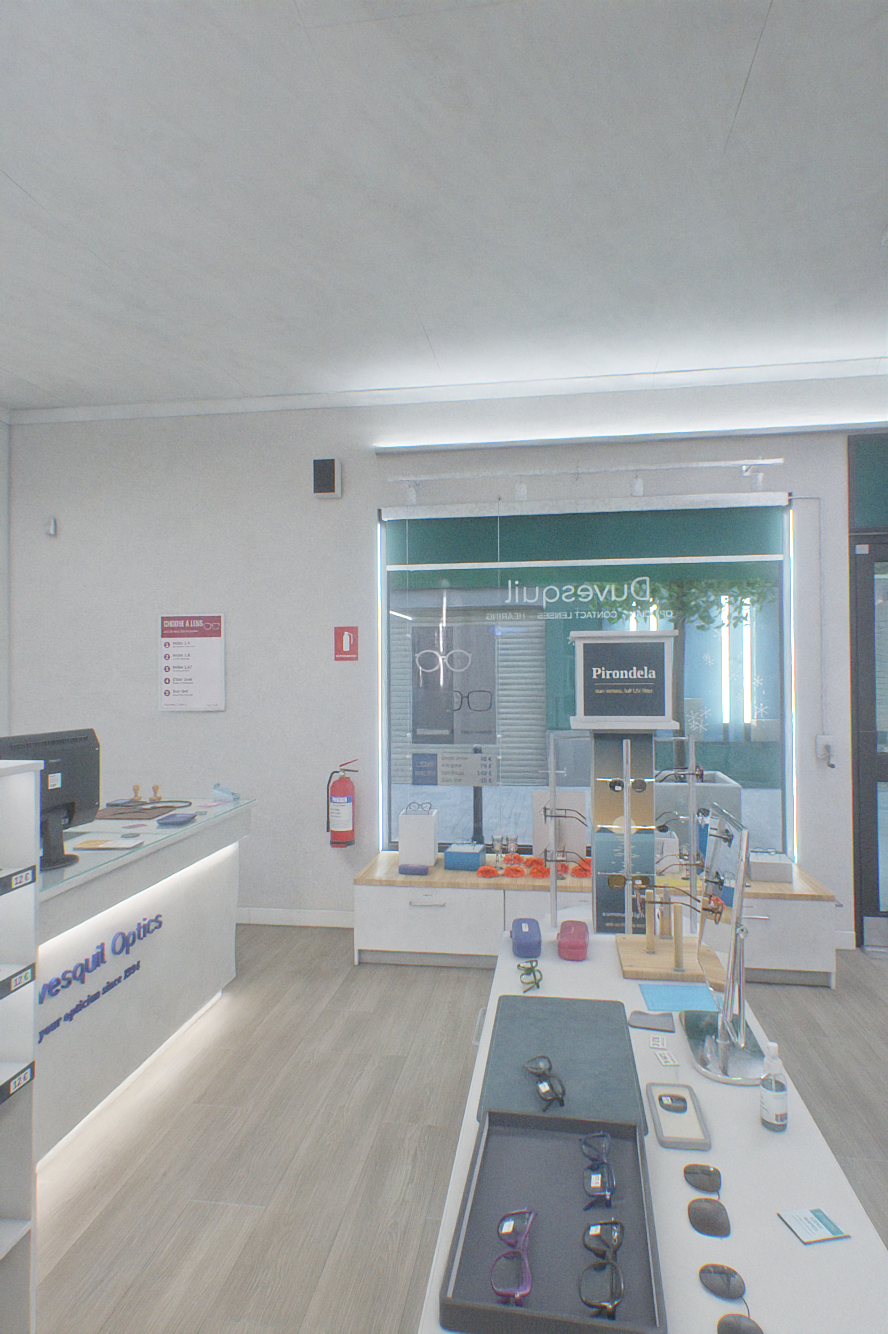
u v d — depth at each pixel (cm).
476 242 304.9
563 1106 113.0
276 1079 293.1
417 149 251.0
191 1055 312.2
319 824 470.0
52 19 201.8
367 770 466.1
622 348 405.6
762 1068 123.0
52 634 496.6
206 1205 224.9
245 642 478.1
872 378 428.1
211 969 344.4
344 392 464.1
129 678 488.7
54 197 275.7
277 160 256.0
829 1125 262.2
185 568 484.2
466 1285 80.9
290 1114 270.0
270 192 272.8
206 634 480.4
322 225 292.8
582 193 274.5
